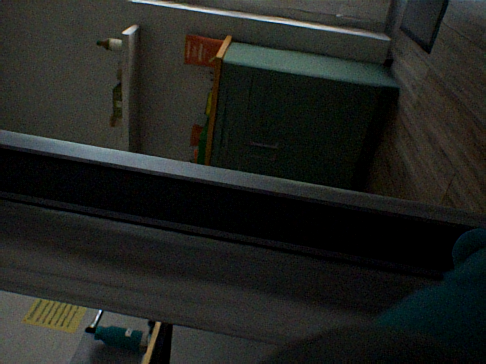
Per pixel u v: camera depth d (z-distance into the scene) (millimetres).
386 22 2231
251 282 259
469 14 1308
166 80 2394
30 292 292
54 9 2286
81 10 2268
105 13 2257
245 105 1969
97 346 1654
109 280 271
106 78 2440
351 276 260
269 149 2063
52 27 2337
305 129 1991
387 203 321
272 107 1961
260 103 1953
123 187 304
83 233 269
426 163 1439
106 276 269
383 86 1854
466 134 1203
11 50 2439
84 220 274
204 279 261
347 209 308
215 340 1990
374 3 2175
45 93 2545
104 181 307
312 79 1864
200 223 282
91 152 336
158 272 263
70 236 268
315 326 266
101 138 2644
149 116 2521
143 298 276
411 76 1726
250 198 308
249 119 2001
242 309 267
